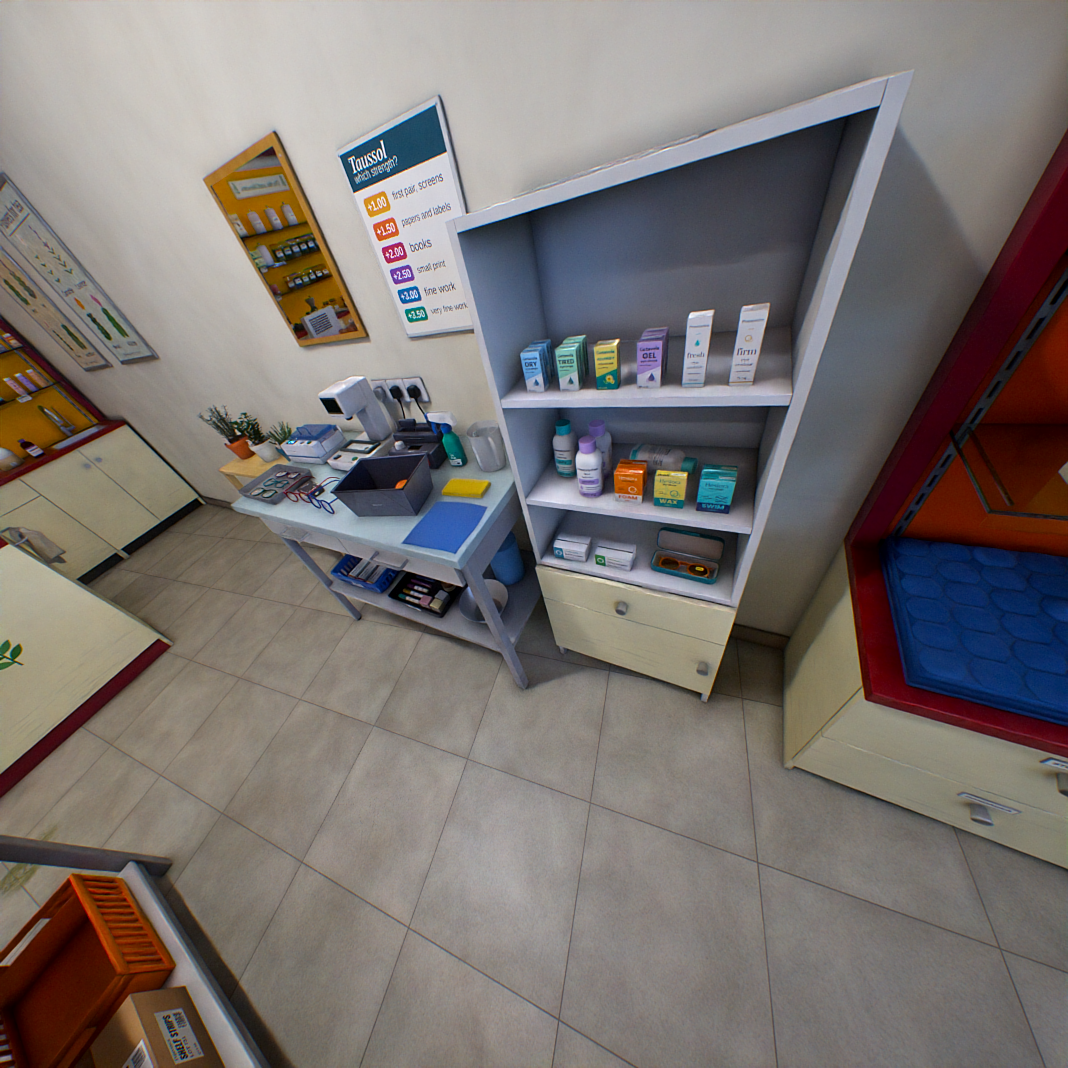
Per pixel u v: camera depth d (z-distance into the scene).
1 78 1.178
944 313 0.622
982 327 0.575
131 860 1.225
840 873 0.938
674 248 0.714
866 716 0.760
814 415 0.808
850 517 0.923
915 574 0.771
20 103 1.214
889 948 0.841
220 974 1.089
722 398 0.593
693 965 0.891
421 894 1.108
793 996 0.827
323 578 1.740
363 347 1.271
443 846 1.179
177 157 1.086
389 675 1.683
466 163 0.778
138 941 0.991
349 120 0.821
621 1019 0.861
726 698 1.284
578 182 0.490
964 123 0.497
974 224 0.548
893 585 0.790
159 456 3.269
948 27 0.459
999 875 0.877
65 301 2.009
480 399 1.197
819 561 1.047
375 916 1.097
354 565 1.813
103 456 2.910
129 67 0.965
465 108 0.718
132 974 0.906
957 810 0.840
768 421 0.800
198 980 0.964
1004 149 0.497
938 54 0.473
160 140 1.072
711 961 0.889
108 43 0.946
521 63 0.644
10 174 1.492
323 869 1.213
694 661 1.113
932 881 0.894
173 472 3.300
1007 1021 0.746
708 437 0.936
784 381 0.576
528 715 1.406
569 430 0.924
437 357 1.159
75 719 1.893
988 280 0.568
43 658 1.754
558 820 1.155
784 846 0.996
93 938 1.076
